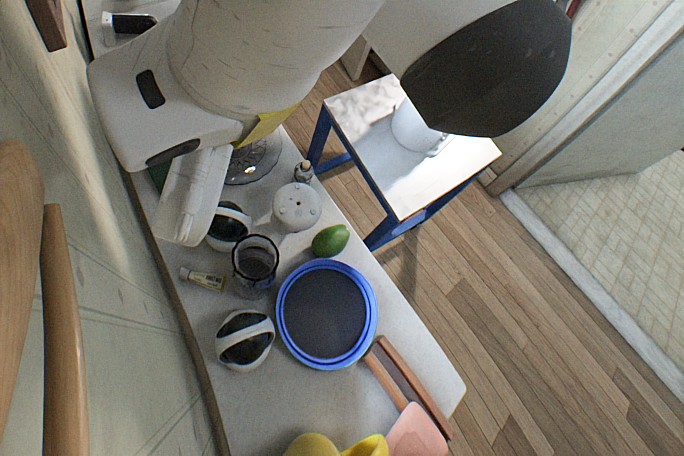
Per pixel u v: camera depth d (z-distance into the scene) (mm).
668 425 1056
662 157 1629
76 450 93
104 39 889
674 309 1299
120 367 223
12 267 84
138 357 266
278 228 619
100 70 186
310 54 147
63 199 249
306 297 581
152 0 1095
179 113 184
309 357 506
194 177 206
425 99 187
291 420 456
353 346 531
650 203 1640
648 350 1183
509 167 1476
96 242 288
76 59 638
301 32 133
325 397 479
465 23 171
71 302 115
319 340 531
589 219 1539
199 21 147
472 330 1156
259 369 492
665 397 1103
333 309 571
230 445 432
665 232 1534
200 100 185
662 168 1816
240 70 155
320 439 406
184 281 566
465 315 1193
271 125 209
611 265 1387
